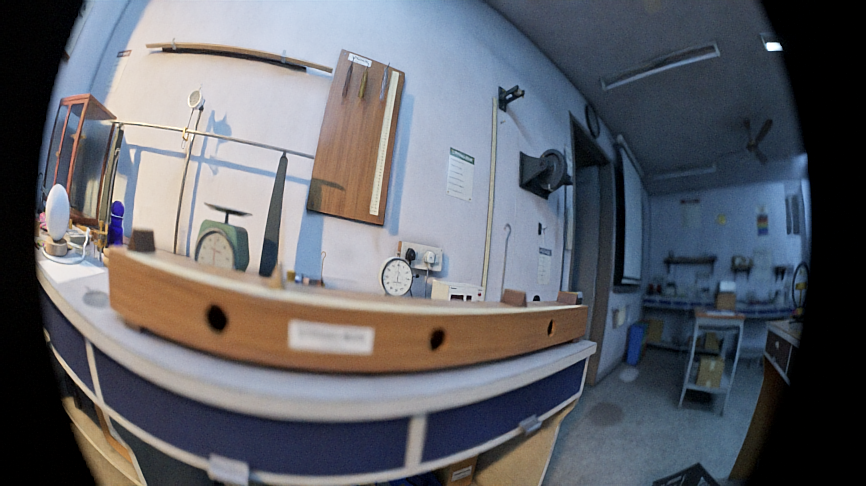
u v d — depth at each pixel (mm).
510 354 437
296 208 801
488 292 1198
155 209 514
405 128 1008
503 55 1336
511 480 664
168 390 150
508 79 1340
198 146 611
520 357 467
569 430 1297
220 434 181
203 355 209
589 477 801
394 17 992
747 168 1017
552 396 477
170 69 504
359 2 908
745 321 1058
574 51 1447
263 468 203
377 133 934
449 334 371
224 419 188
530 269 1361
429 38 1080
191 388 160
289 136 788
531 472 606
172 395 153
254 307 244
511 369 403
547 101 1541
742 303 1102
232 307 230
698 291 1970
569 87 1753
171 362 156
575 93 1806
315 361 276
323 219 847
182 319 192
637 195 2389
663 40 878
